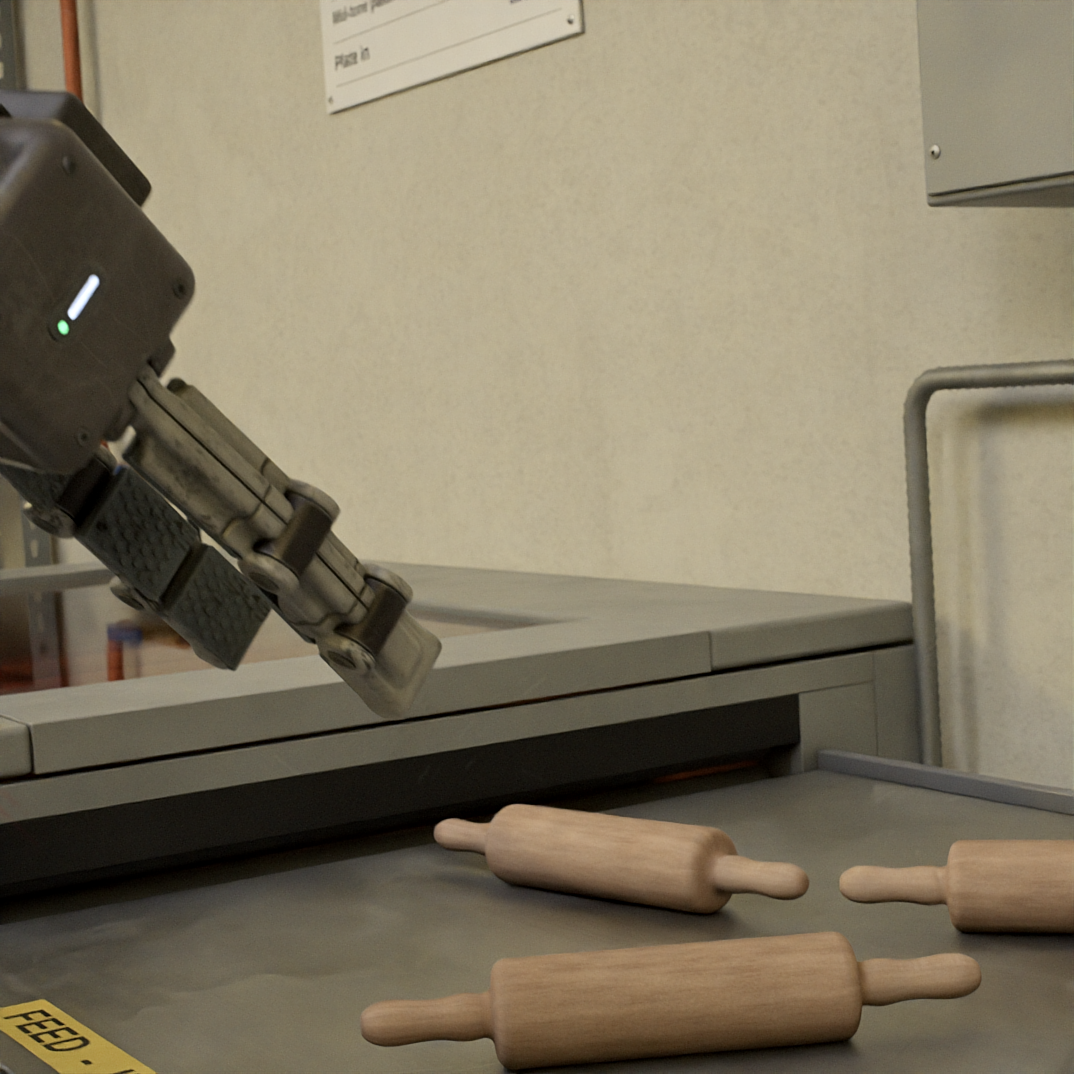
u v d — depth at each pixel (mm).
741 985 769
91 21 2594
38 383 439
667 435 1632
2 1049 841
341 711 1160
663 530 1648
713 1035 770
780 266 1496
